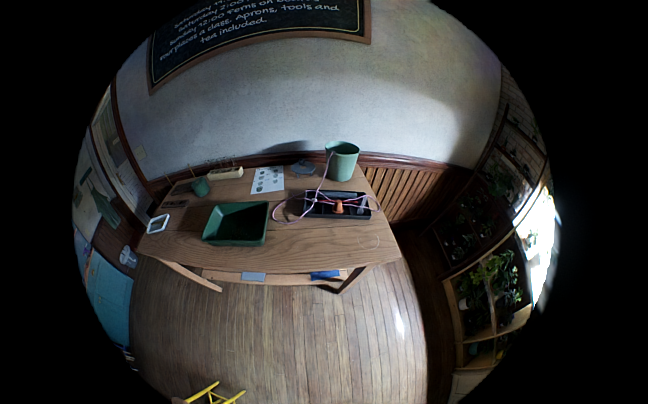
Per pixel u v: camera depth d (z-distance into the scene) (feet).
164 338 1.650
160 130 1.545
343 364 2.159
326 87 1.669
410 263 3.970
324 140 2.385
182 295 3.006
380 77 1.474
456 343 1.567
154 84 0.731
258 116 1.939
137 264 3.162
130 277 2.560
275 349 2.447
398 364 1.876
